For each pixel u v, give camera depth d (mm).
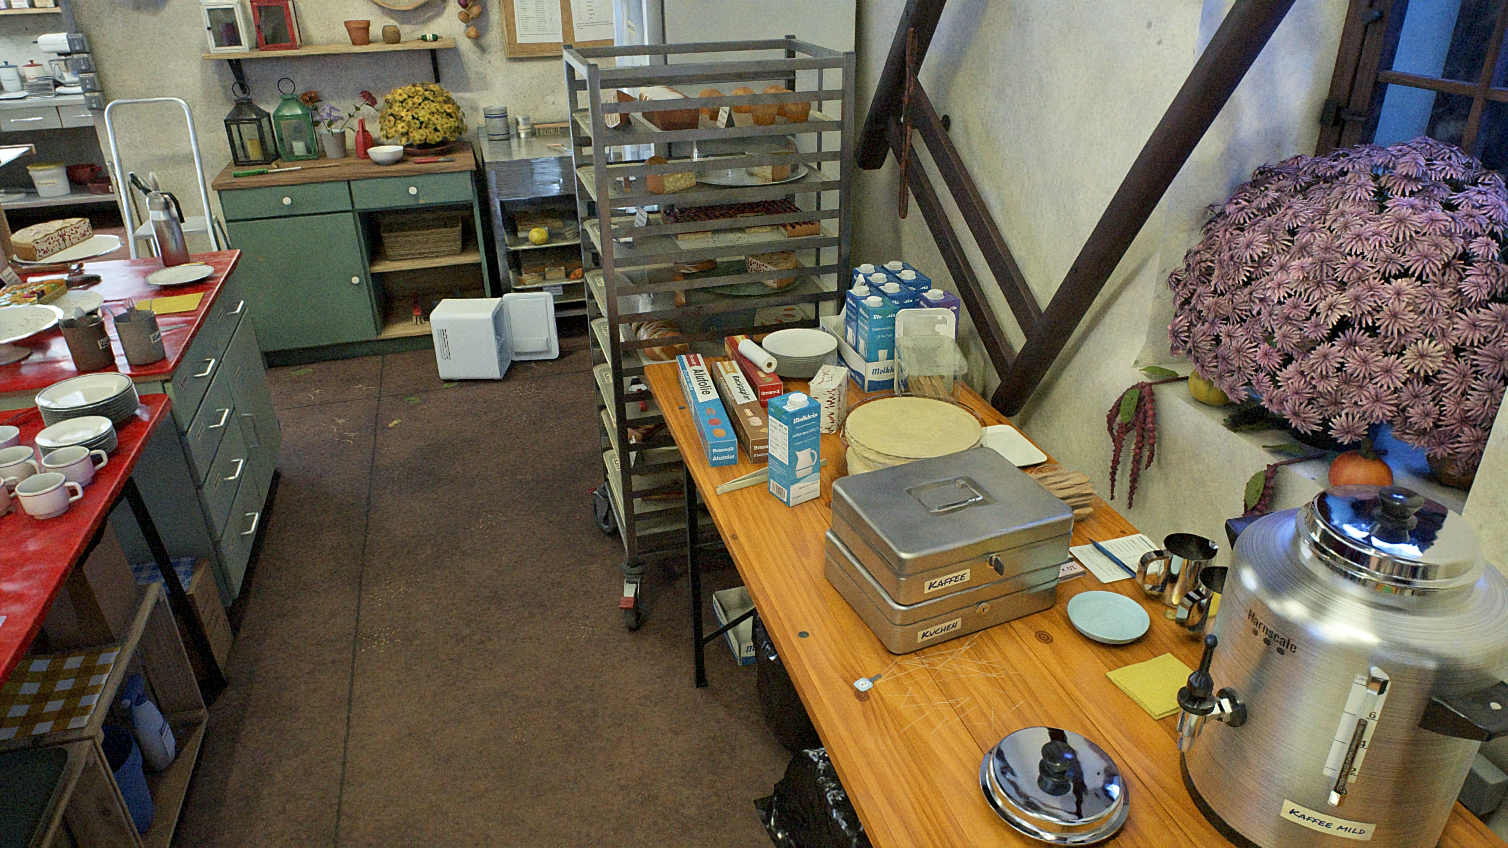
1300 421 1452
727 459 1972
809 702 1373
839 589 1585
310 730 2410
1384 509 1027
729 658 2634
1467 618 971
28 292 2722
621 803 2200
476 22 4526
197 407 2651
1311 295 1402
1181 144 1556
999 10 2191
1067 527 1469
